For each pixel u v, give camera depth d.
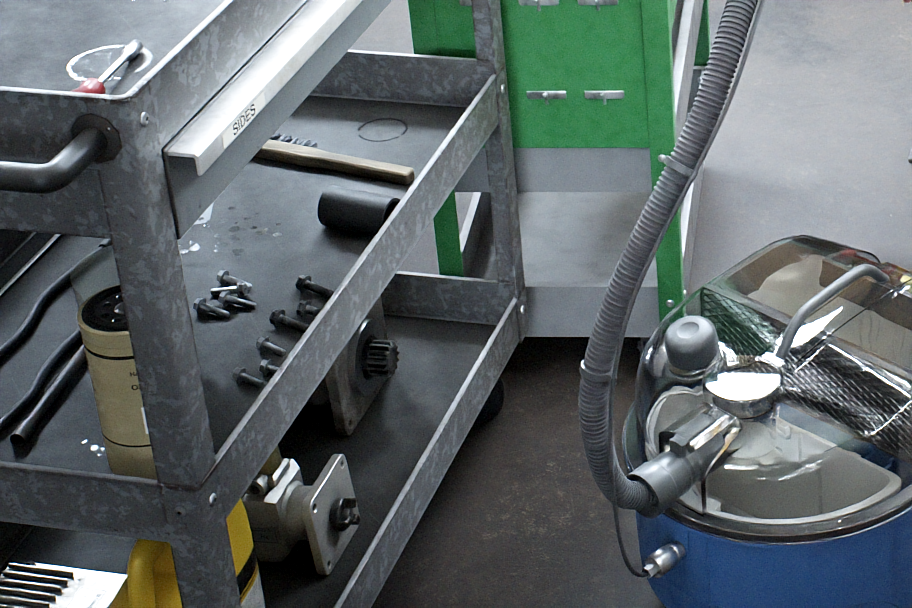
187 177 1.846
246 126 1.957
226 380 2.179
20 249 2.437
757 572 2.302
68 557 2.461
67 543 2.485
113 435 1.969
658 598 2.565
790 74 3.883
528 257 3.161
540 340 3.094
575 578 2.603
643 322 2.952
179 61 1.813
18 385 2.182
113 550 2.470
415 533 2.693
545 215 3.271
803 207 3.430
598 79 2.771
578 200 3.309
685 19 3.146
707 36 3.474
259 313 2.296
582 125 2.805
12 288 2.359
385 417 2.700
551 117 2.802
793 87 3.833
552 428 2.892
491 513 2.726
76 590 2.347
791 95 3.804
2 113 1.757
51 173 1.671
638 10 2.720
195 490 1.902
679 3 3.391
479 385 2.698
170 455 1.889
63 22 2.034
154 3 2.069
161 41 1.987
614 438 2.867
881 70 3.887
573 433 2.880
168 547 2.113
